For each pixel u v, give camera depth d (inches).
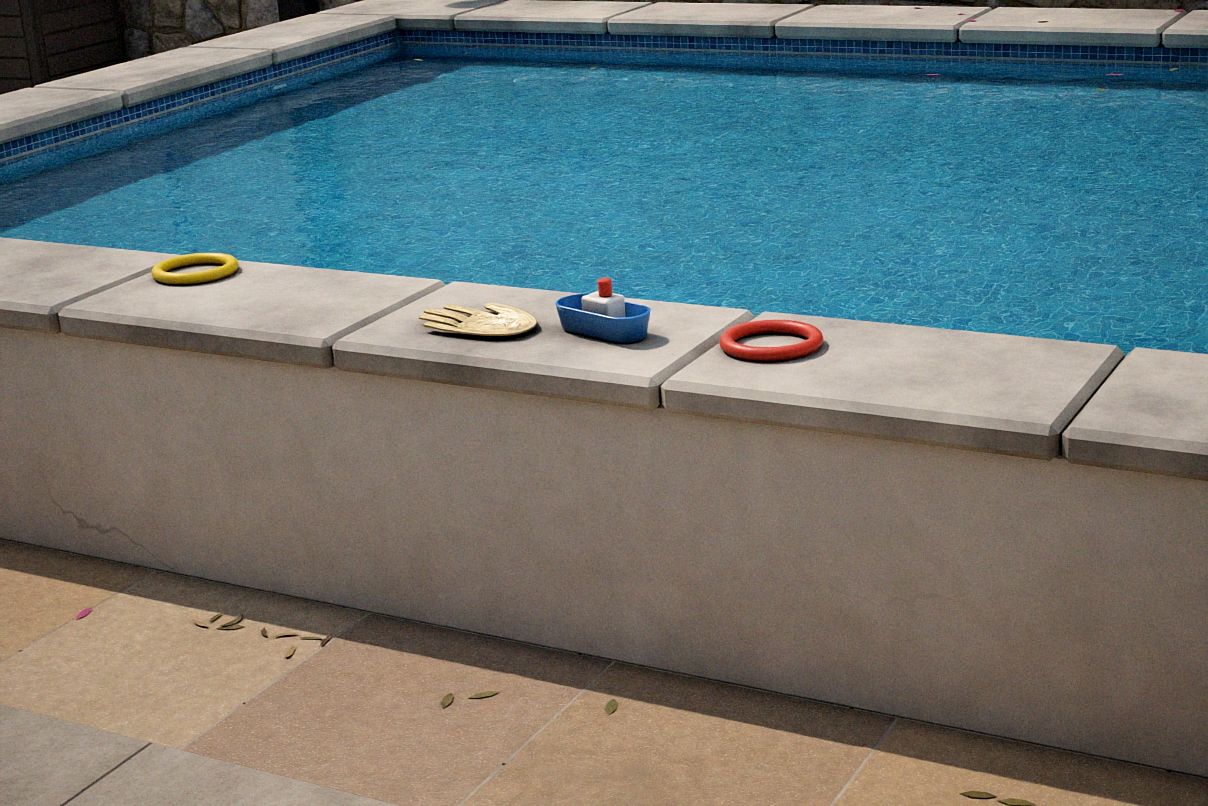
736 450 105.98
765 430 104.66
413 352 113.62
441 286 127.30
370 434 118.49
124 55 322.11
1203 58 203.59
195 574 130.10
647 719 108.00
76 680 116.81
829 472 103.57
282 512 124.28
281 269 132.77
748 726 106.56
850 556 104.64
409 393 115.93
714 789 100.53
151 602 126.86
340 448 120.06
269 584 126.99
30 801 103.61
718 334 113.29
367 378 117.15
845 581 105.31
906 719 106.26
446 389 114.45
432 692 112.58
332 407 119.28
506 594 117.36
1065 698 101.08
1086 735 101.19
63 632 123.33
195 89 218.42
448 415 115.02
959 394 100.61
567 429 111.10
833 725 106.10
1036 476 97.77
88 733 110.42
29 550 136.44
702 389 104.59
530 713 109.47
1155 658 97.85
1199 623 96.07
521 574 116.28
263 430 122.74
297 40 234.07
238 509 126.12
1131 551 96.58
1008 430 96.42
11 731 111.20
